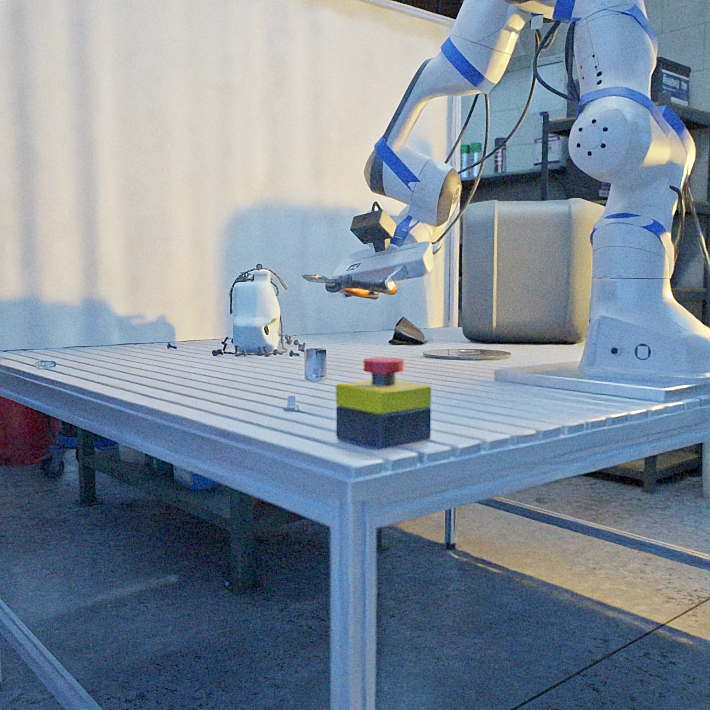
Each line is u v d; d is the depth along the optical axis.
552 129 3.578
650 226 1.126
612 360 1.144
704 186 3.542
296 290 2.204
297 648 1.926
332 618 0.711
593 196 3.516
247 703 1.676
